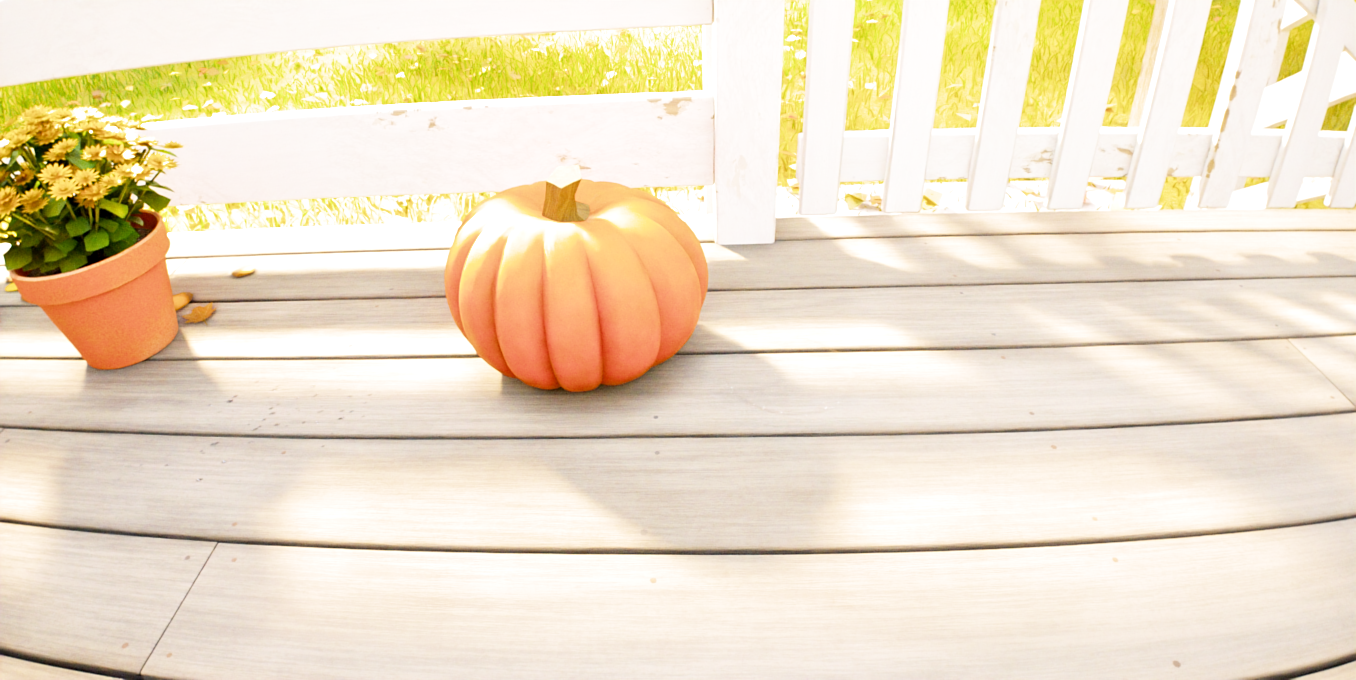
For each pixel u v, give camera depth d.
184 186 1.127
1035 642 0.517
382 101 3.902
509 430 0.763
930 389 0.781
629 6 0.955
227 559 0.627
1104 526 0.602
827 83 0.951
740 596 0.575
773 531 0.629
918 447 0.706
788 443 0.722
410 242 1.172
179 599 0.590
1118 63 3.947
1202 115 3.000
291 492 0.700
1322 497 0.595
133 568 0.619
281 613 0.578
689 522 0.644
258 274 1.107
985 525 0.617
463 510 0.671
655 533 0.635
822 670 0.515
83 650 0.541
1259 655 0.477
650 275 0.732
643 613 0.567
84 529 0.664
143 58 1.017
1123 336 0.838
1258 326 0.834
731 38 0.941
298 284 1.070
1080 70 0.919
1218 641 0.494
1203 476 0.639
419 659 0.539
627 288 0.706
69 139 0.759
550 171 1.084
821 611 0.558
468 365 0.868
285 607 0.583
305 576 0.610
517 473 0.708
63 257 0.819
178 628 0.564
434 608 0.579
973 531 0.612
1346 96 1.257
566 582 0.596
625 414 0.774
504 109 1.037
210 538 0.653
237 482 0.714
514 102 1.040
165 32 0.996
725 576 0.592
